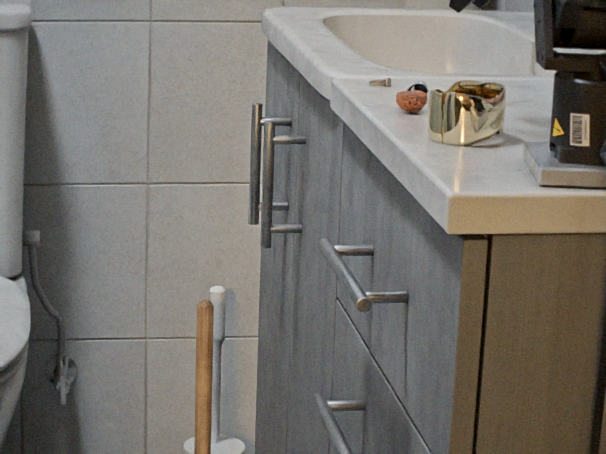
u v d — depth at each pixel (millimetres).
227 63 2455
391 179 1309
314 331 1660
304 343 1720
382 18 1945
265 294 1993
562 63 1107
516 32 1847
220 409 2603
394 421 1304
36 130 2434
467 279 1104
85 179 2467
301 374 1740
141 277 2523
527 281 1110
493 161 1177
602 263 1116
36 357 2529
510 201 1088
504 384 1128
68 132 2443
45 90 2420
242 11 2437
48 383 2544
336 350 1545
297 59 1665
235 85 2466
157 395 2579
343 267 1308
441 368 1156
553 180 1106
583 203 1097
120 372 2559
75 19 2399
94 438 2581
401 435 1280
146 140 2466
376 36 1946
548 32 1111
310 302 1682
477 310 1112
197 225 2515
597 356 1135
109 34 2413
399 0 2472
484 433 1136
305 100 1701
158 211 2499
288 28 1777
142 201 2491
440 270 1158
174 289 2537
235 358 2584
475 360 1121
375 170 1368
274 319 1923
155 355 2560
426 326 1199
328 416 1374
